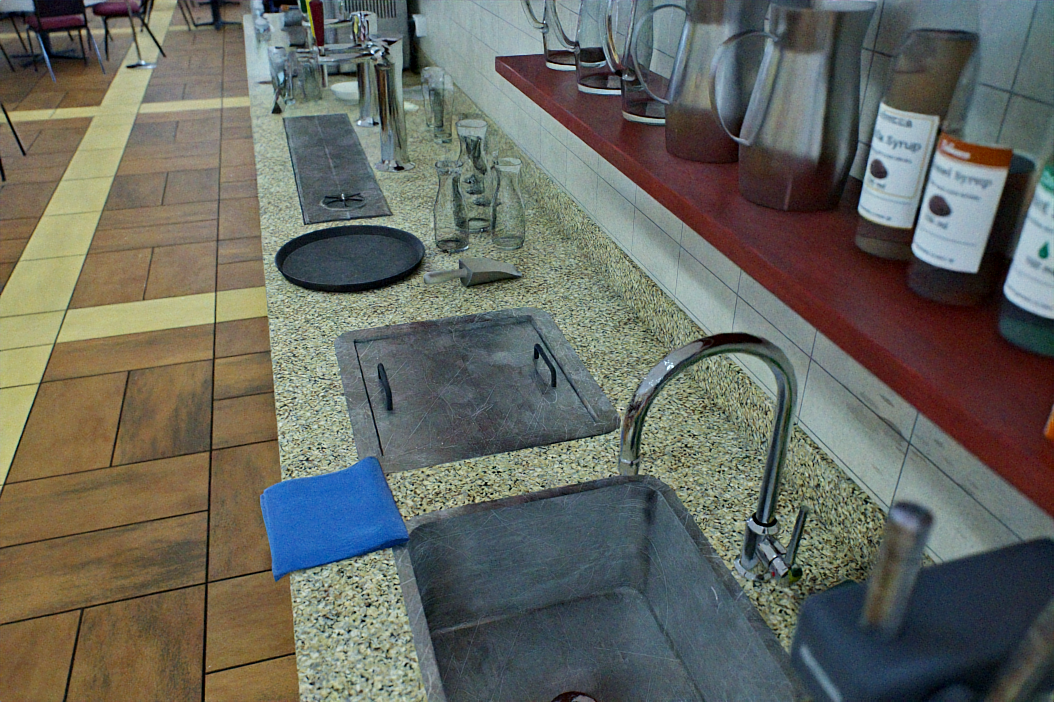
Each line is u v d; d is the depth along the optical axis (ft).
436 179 7.782
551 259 6.239
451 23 9.617
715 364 4.528
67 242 13.899
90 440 9.190
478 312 5.505
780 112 2.804
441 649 3.981
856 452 3.521
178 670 6.598
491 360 5.056
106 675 6.554
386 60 7.261
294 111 9.841
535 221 6.892
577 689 3.792
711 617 3.576
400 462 4.125
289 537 3.634
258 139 8.859
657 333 5.206
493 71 8.172
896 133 2.399
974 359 2.073
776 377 3.019
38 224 14.573
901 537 1.377
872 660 1.451
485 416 4.508
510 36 7.456
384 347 5.138
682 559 3.791
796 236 2.745
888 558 1.412
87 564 7.581
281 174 7.884
